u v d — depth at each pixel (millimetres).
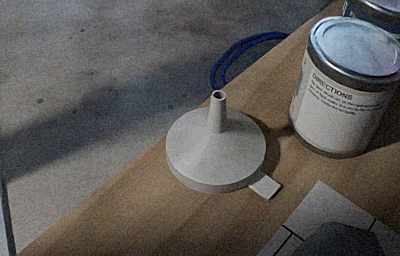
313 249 343
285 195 407
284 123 472
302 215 390
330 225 362
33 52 969
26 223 658
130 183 411
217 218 388
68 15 1081
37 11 1098
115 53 967
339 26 403
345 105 374
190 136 412
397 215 391
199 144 403
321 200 402
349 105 371
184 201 399
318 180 420
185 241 371
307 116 418
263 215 391
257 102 493
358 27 404
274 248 366
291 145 450
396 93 515
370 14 445
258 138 426
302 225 383
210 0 1140
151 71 925
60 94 870
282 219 388
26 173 728
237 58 965
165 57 959
